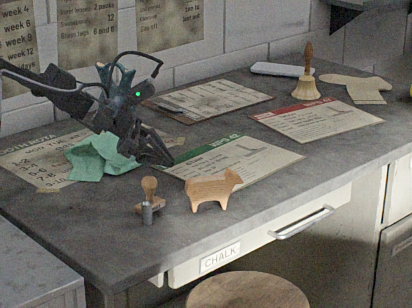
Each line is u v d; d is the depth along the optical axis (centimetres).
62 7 190.1
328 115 202.5
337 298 213.9
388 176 191.5
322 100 213.1
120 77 210.6
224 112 203.5
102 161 174.5
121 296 238.0
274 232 159.5
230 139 187.0
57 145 183.2
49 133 190.3
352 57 283.3
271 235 159.5
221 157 177.3
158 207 153.5
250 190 162.5
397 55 304.5
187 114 201.6
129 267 134.5
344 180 170.8
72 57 197.0
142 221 148.1
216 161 175.2
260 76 232.7
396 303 214.2
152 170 171.1
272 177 168.4
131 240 143.1
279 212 157.5
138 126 150.5
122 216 151.6
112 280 130.8
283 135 190.3
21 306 121.9
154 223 149.1
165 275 249.0
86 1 194.5
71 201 157.1
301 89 214.6
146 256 138.0
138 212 151.8
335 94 218.6
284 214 162.4
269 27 246.3
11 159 175.6
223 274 188.5
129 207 155.0
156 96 214.5
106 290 131.1
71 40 195.1
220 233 146.4
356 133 192.0
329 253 211.3
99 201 157.3
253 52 244.8
